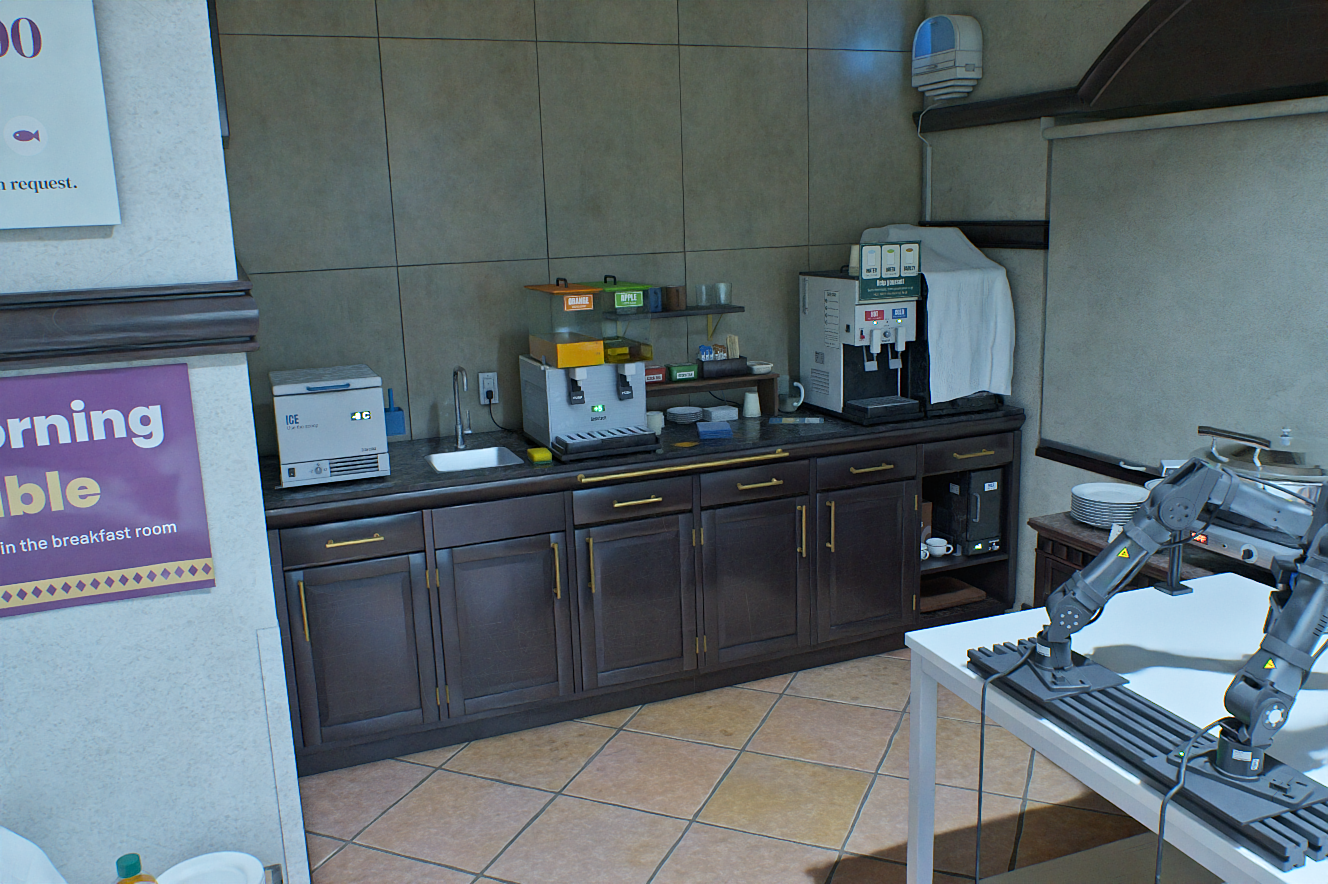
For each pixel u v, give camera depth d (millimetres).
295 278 3795
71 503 1598
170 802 1739
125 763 1701
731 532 3849
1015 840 3003
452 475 3464
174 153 1570
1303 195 3037
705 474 3764
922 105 4638
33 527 1585
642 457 3652
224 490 1683
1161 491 1853
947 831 3055
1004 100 4080
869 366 4045
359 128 3785
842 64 4457
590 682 3741
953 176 4508
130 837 1725
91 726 1671
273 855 1821
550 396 3651
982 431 4199
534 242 4100
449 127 3902
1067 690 1865
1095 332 3839
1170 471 2379
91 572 1628
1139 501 3097
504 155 3996
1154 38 3439
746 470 3824
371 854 3039
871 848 2988
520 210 4057
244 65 3608
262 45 3618
